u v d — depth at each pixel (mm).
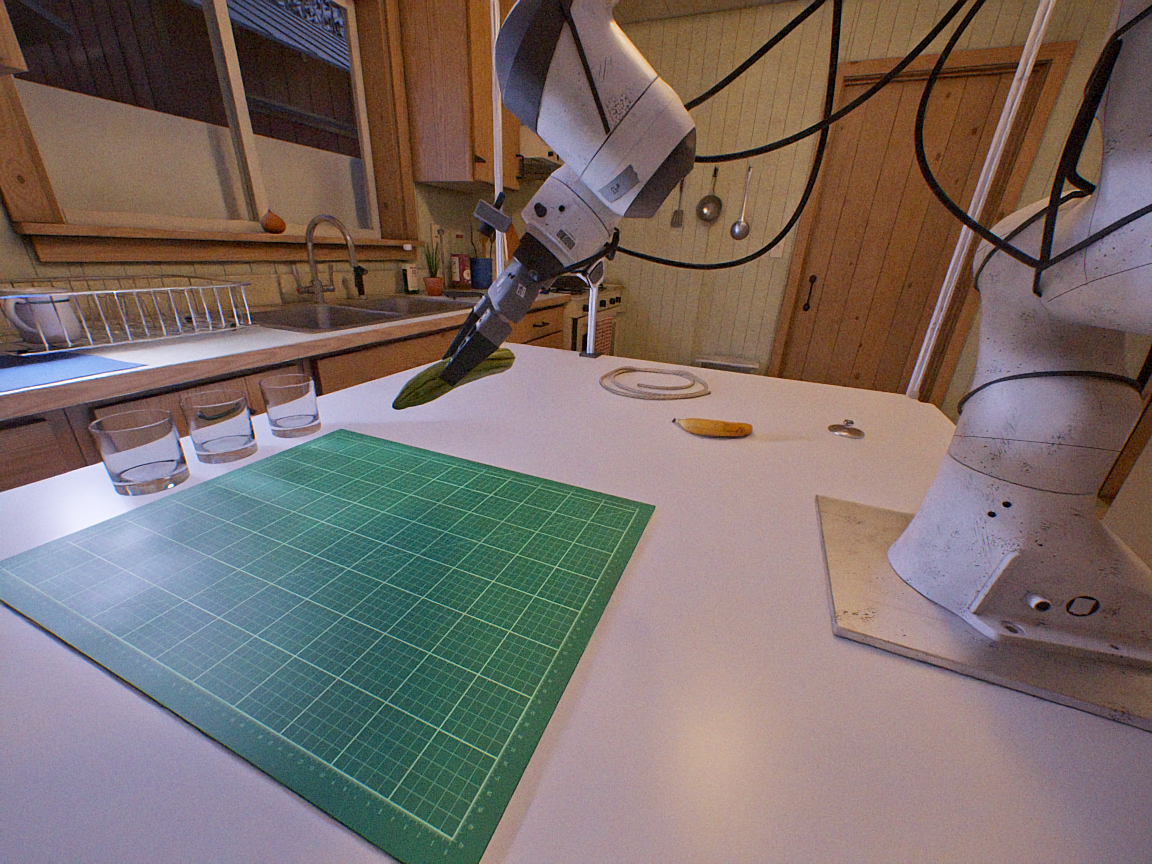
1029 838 284
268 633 401
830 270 2790
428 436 826
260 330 1165
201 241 1364
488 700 350
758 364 2896
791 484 711
